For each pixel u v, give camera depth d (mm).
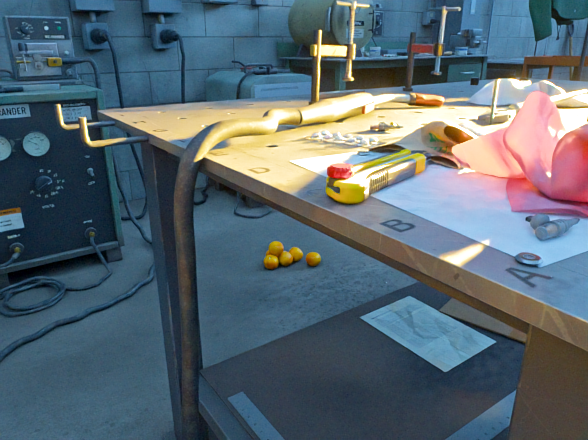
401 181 466
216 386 1093
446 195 424
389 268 2203
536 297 256
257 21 3308
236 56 3293
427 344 1237
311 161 545
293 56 3515
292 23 3282
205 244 2472
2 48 2518
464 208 391
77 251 2149
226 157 568
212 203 3096
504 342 1246
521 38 5122
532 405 345
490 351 1212
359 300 1933
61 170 2032
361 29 3093
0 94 1842
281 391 1077
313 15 3087
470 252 311
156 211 985
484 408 1025
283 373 1135
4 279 2025
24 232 2019
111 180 2144
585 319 236
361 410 1021
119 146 3013
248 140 664
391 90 1320
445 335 1275
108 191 2172
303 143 643
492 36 4831
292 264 2247
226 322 1786
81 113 2012
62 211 2082
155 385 1460
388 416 1004
